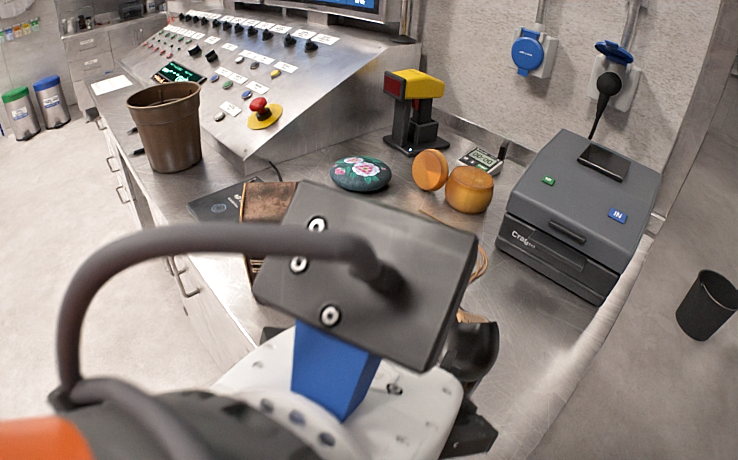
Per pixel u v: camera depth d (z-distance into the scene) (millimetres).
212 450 70
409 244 119
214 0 1711
